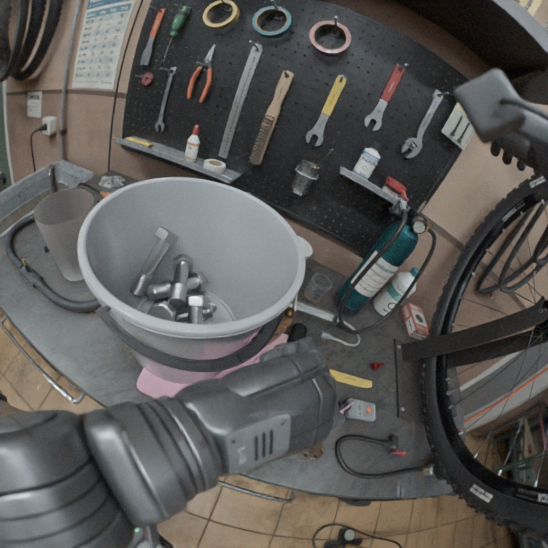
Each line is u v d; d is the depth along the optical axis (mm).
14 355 794
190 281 440
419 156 464
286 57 409
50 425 52
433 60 296
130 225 322
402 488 314
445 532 666
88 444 64
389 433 409
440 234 579
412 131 434
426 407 423
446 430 336
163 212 363
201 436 90
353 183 567
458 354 473
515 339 309
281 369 131
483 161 405
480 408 1329
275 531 722
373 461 355
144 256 386
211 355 258
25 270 346
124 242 323
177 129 595
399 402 465
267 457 115
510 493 110
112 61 470
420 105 386
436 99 353
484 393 1204
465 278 495
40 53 357
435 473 312
